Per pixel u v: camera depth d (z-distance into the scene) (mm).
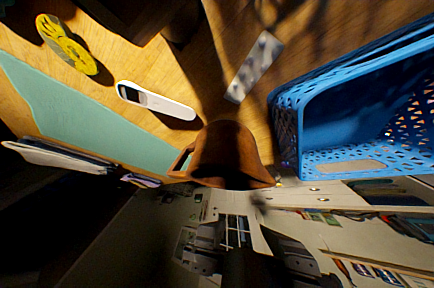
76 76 169
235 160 89
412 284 692
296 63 127
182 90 170
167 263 1803
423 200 777
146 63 144
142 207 2190
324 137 217
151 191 2490
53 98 209
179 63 140
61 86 183
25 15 117
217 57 130
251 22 104
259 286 69
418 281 690
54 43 129
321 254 1031
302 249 105
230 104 182
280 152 279
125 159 446
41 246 2390
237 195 2085
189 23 94
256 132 232
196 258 111
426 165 149
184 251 117
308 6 93
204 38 117
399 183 937
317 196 1054
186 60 136
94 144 359
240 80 149
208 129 151
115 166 532
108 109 216
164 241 2197
